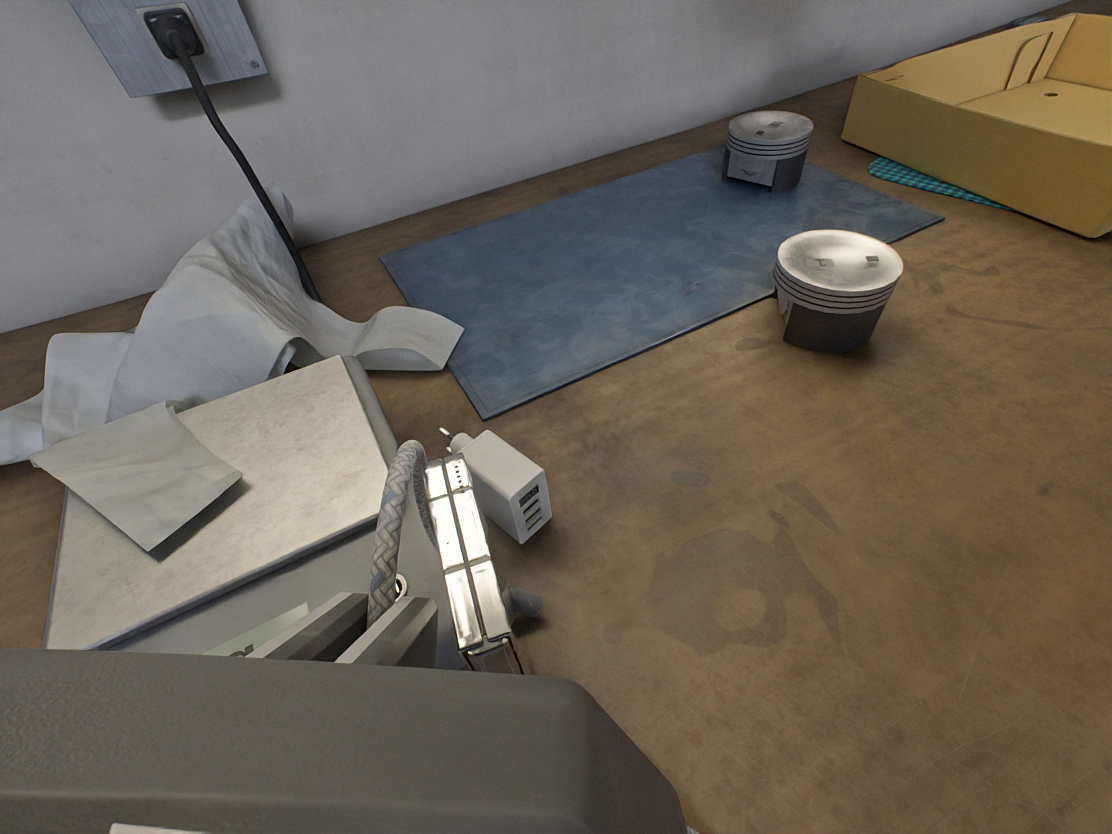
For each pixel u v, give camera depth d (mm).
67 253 510
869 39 806
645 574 302
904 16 812
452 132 602
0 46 419
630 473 350
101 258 524
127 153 485
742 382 399
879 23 797
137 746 53
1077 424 349
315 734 56
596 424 382
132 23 407
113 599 254
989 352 399
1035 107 674
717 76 719
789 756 238
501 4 549
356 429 317
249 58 447
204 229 547
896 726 243
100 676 64
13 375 474
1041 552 293
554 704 63
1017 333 411
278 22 478
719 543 311
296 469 300
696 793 232
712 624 280
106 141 475
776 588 290
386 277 539
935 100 552
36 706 59
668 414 383
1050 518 306
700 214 570
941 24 858
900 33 828
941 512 313
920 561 294
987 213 530
